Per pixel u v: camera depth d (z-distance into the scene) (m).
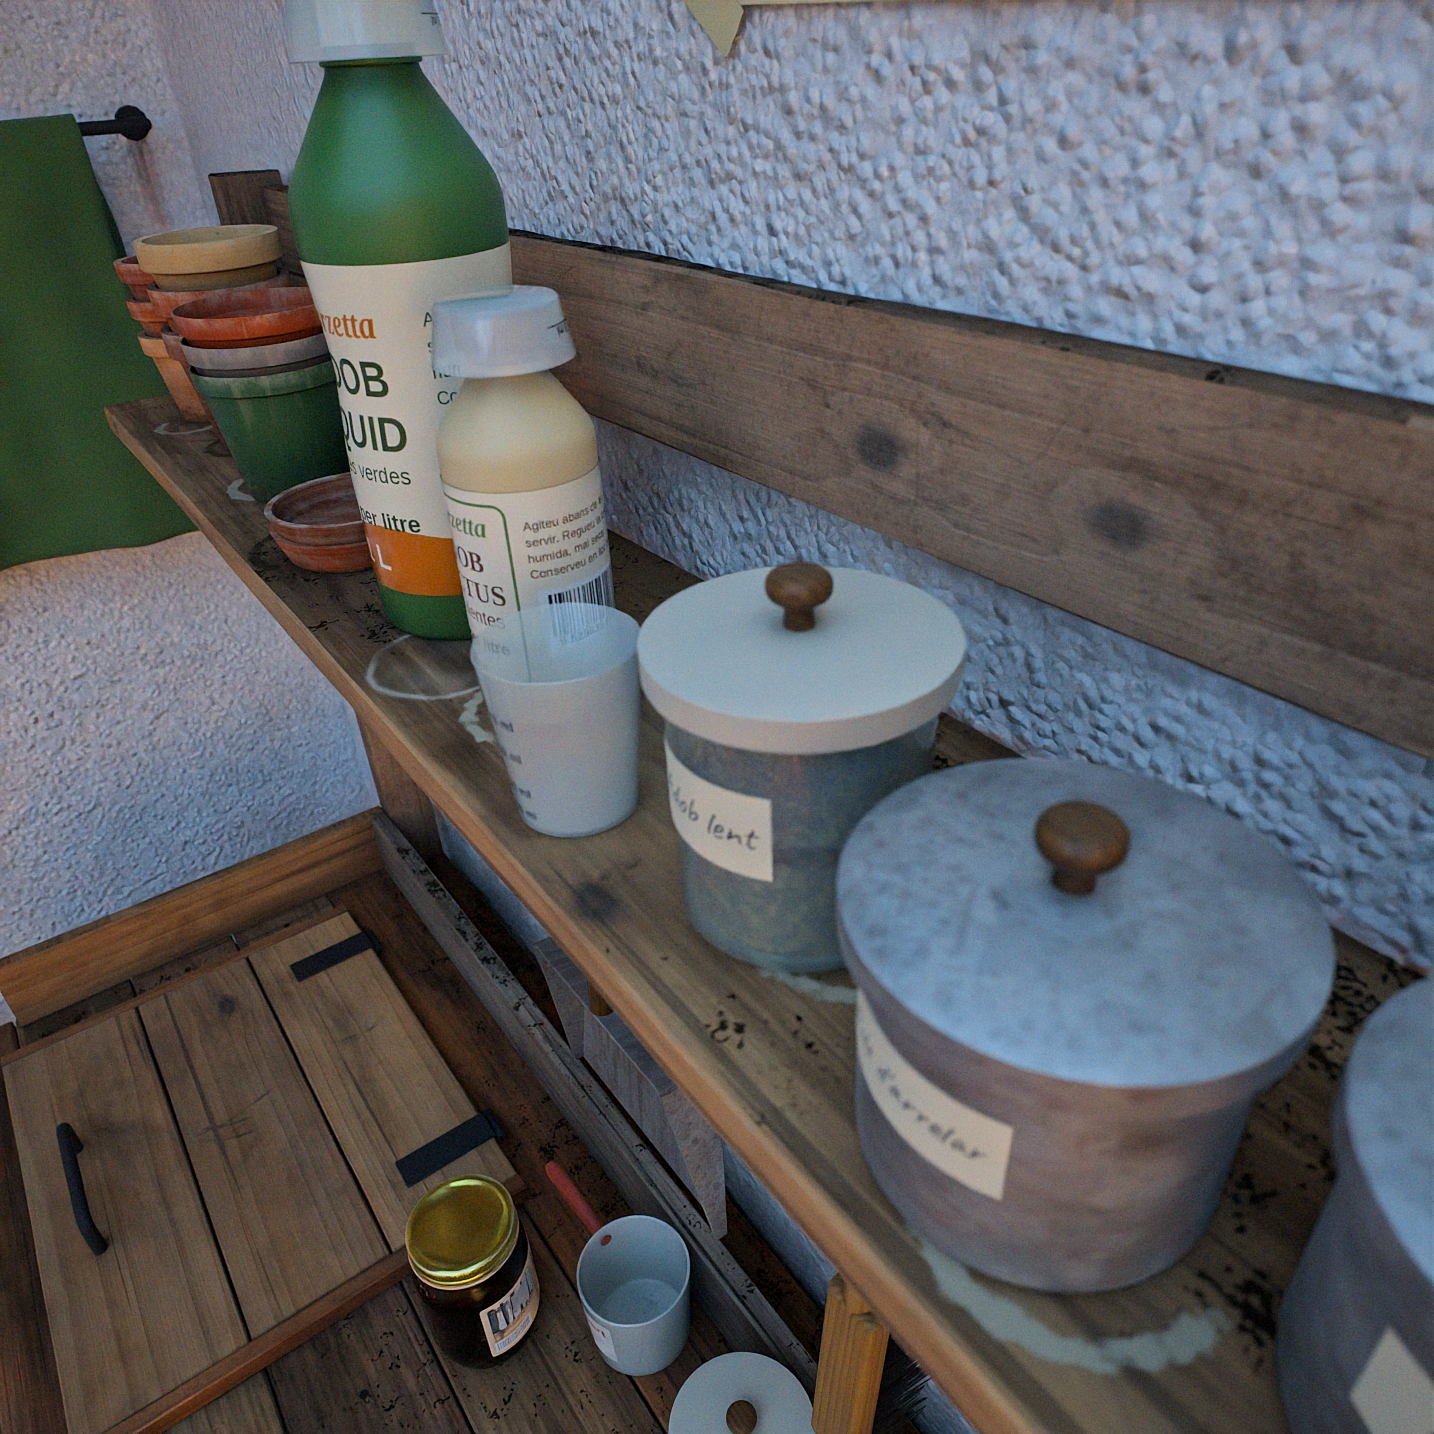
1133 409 0.285
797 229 0.408
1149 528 0.294
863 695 0.249
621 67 0.462
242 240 0.665
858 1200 0.242
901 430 0.359
